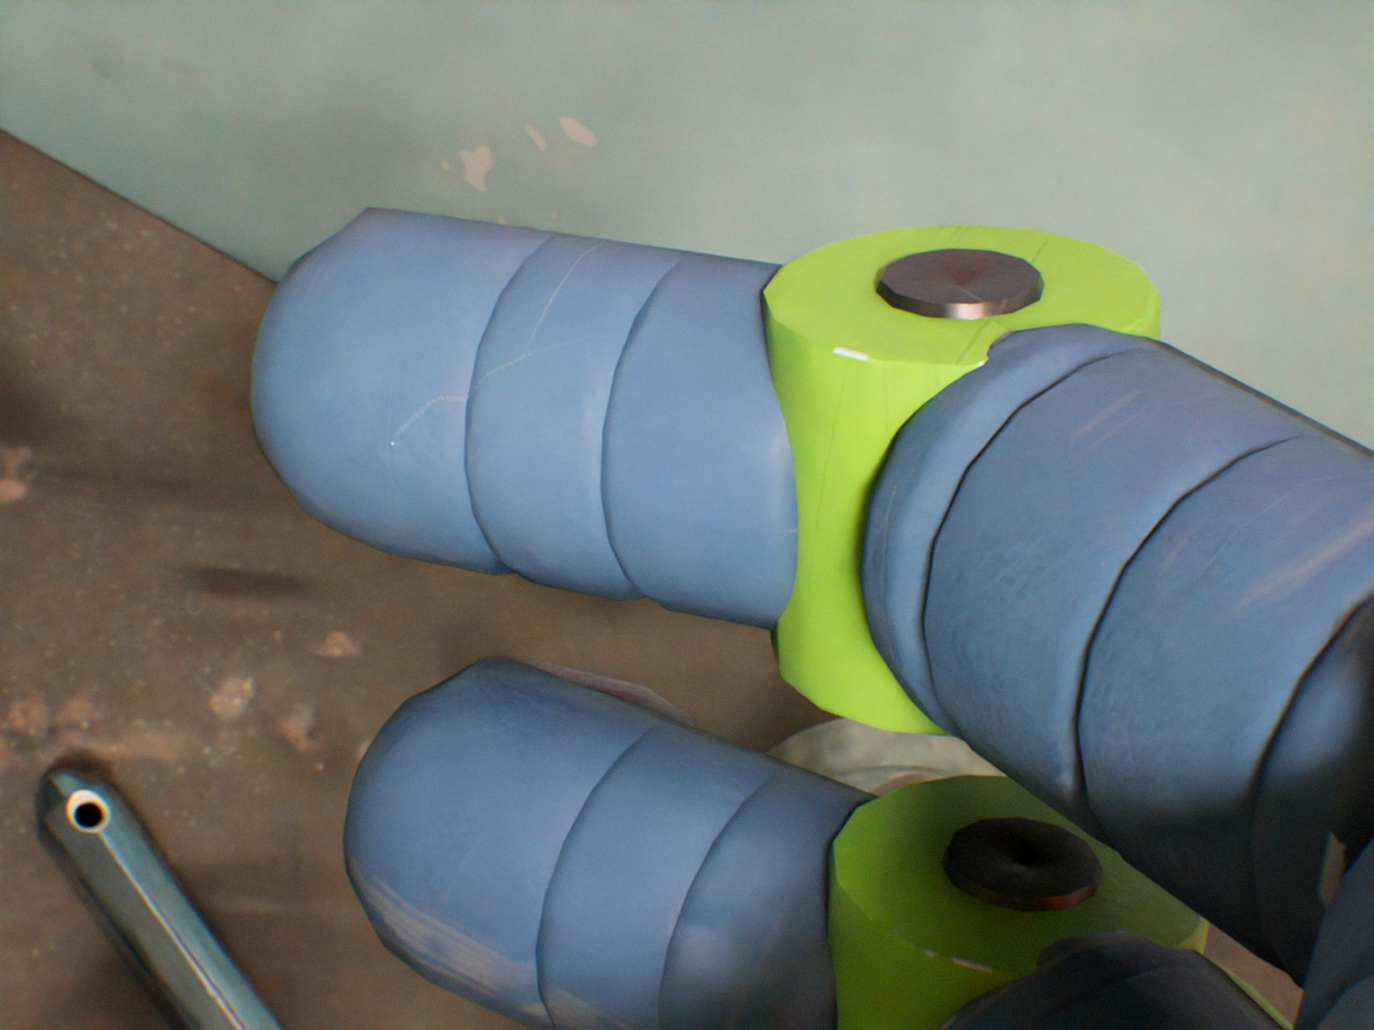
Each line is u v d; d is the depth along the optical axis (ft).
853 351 0.389
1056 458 0.365
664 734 0.434
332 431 0.429
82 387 2.096
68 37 2.218
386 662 2.023
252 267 2.294
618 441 0.410
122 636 1.995
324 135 2.162
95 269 2.152
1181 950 0.395
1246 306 1.882
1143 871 0.359
